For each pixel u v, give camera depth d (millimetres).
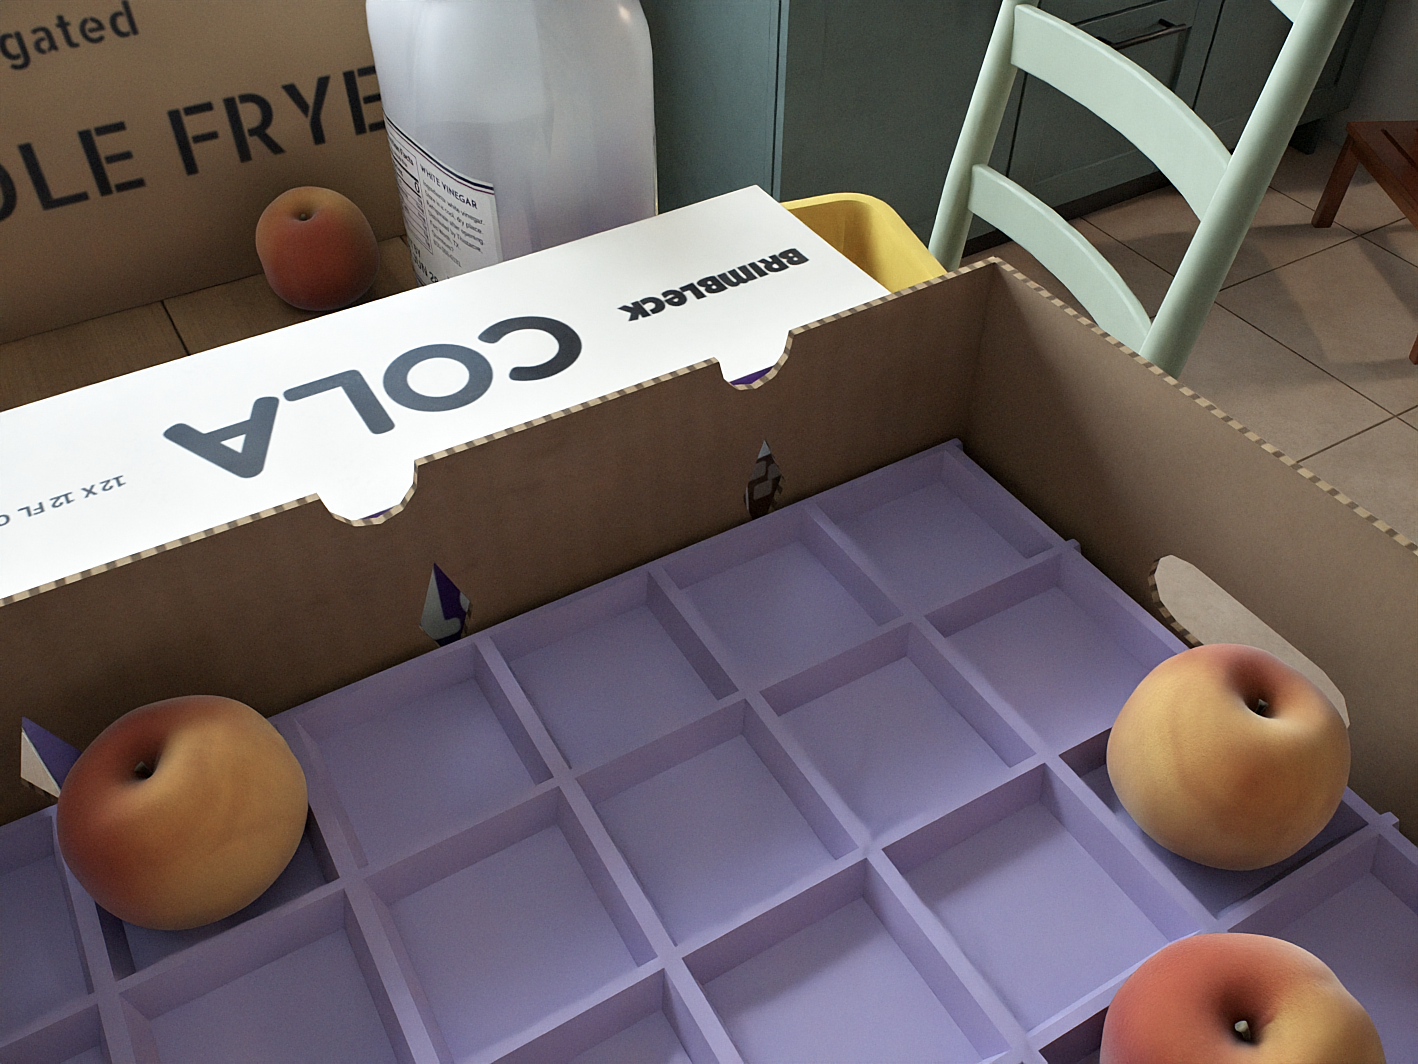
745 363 554
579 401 535
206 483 498
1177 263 2238
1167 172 966
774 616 517
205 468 504
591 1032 387
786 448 531
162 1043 391
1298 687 413
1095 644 505
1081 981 404
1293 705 409
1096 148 2137
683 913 421
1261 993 335
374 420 526
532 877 431
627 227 637
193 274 813
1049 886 428
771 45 1714
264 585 435
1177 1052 329
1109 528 524
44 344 779
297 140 794
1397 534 408
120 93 726
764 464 591
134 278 795
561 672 496
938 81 1870
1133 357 478
